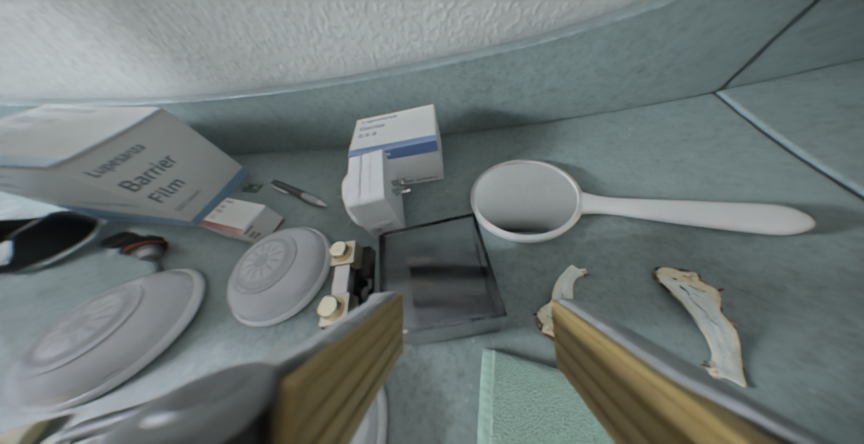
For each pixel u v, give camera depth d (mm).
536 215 233
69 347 234
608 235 218
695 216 203
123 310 247
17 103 426
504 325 193
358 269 237
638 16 233
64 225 362
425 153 266
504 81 282
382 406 174
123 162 292
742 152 239
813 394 155
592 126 299
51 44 355
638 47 251
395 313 85
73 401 233
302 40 290
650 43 248
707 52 255
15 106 429
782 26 244
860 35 255
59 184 292
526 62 264
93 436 213
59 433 222
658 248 204
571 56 258
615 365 52
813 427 149
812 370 159
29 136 306
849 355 162
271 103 345
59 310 309
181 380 230
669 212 209
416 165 282
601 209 223
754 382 158
